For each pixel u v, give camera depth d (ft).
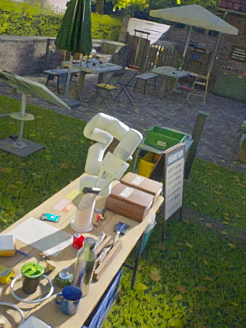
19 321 4.487
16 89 14.729
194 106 31.892
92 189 5.112
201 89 42.933
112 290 7.894
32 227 6.336
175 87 36.800
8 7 43.018
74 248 6.045
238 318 8.830
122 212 7.308
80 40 21.479
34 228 6.321
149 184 8.058
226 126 27.728
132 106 27.264
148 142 13.180
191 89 30.791
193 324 8.341
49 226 6.471
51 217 6.717
